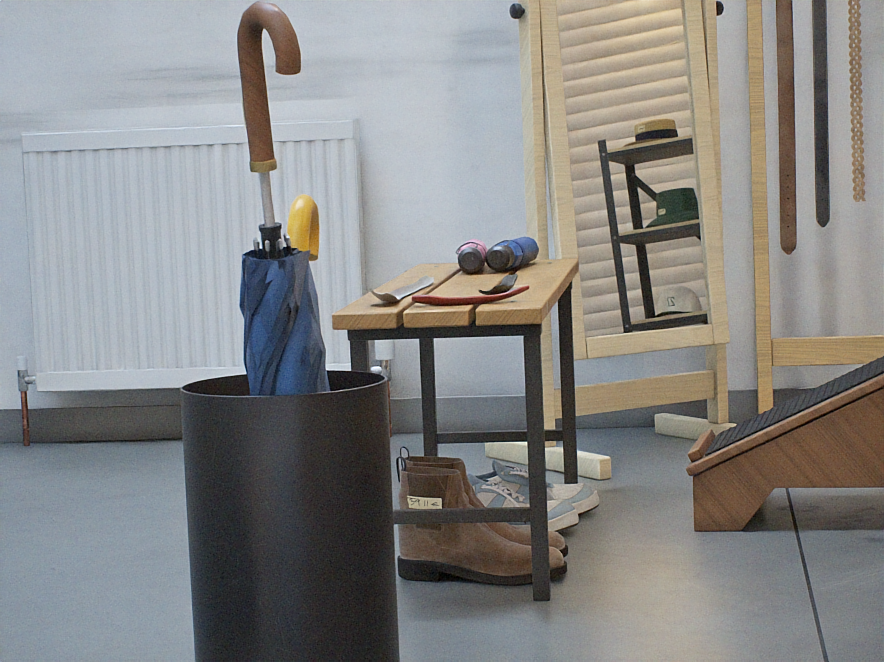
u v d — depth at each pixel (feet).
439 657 9.811
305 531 6.725
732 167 16.310
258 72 6.503
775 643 9.803
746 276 16.381
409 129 16.559
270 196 6.631
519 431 13.446
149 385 16.657
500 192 16.529
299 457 6.701
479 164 16.525
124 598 11.313
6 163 16.946
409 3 16.462
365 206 16.658
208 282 16.526
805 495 13.427
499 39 16.412
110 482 15.033
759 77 15.394
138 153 16.504
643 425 16.551
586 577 11.352
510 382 16.668
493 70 16.441
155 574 11.887
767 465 12.313
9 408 17.145
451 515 10.867
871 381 12.129
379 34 16.512
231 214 16.461
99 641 10.387
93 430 17.050
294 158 16.357
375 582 6.876
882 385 12.112
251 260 6.630
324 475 6.729
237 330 16.546
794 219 15.385
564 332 13.340
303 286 6.674
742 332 16.427
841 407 12.195
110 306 16.633
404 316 10.495
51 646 10.326
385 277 16.696
